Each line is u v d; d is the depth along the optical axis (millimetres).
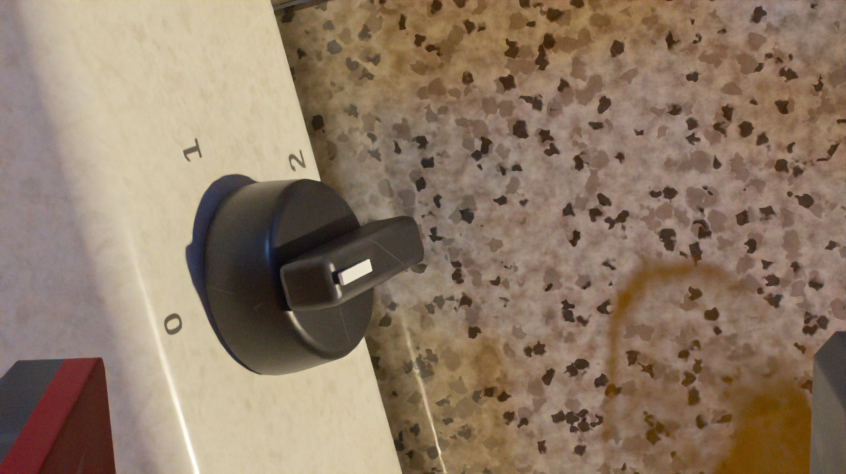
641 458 394
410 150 396
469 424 403
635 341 390
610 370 392
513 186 391
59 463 155
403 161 397
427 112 393
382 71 395
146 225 341
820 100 370
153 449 340
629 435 394
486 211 394
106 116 337
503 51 387
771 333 382
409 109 394
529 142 388
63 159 335
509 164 391
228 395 352
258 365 355
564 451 399
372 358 407
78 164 335
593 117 384
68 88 333
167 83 353
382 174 399
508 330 397
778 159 375
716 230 381
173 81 354
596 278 390
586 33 381
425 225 398
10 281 342
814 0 367
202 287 351
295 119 385
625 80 381
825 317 378
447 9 388
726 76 375
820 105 371
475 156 392
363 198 401
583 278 391
